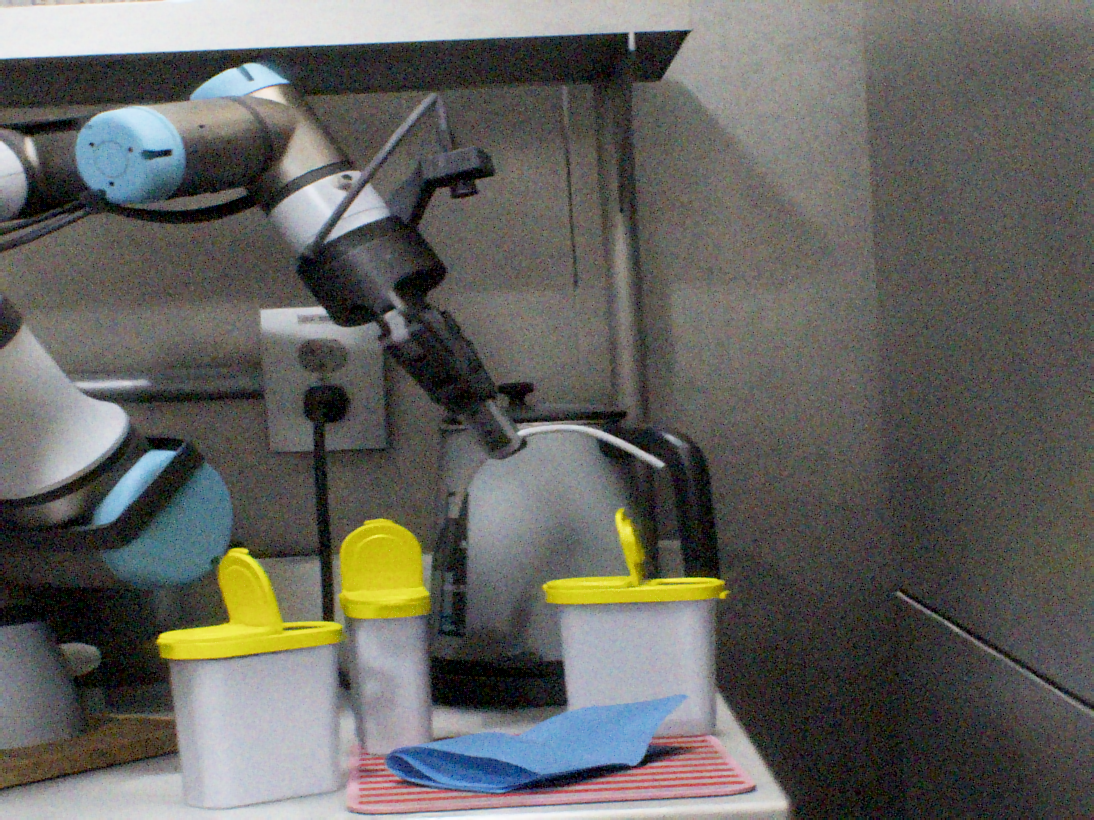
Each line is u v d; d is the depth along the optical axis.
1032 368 1.234
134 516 1.407
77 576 1.445
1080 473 1.146
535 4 1.544
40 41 1.540
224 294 1.916
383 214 1.534
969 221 1.372
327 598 1.781
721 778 1.348
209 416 1.921
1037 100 1.184
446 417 1.728
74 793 1.407
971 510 1.423
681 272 1.922
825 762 1.943
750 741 1.490
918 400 1.580
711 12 1.912
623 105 1.657
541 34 1.545
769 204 1.920
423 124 1.912
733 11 1.912
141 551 1.412
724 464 1.930
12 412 1.381
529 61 1.711
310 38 1.542
